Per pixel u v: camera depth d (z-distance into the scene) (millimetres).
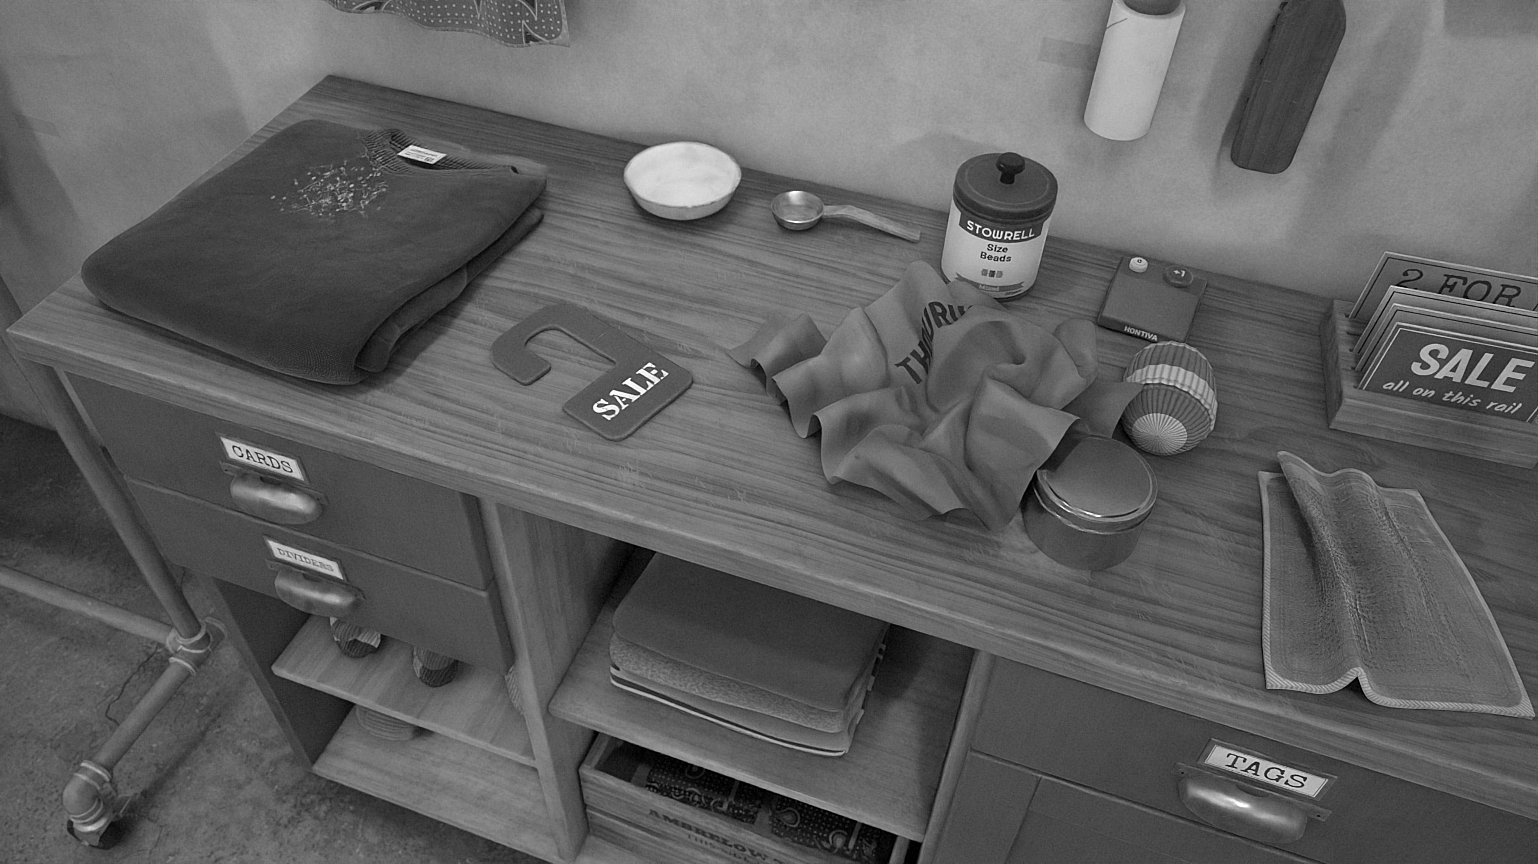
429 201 970
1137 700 742
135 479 1015
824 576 750
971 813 913
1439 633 721
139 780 1503
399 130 1100
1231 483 816
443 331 905
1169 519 791
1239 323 939
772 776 1069
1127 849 886
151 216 932
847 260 983
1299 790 746
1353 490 792
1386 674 702
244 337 845
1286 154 858
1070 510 725
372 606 1023
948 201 1032
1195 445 815
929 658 1164
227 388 854
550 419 841
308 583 1014
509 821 1385
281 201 957
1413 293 821
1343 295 964
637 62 1044
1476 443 831
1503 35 791
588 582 1137
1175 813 815
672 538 777
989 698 797
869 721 1112
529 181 1009
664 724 1104
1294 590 745
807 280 963
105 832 1401
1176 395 795
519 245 985
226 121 1279
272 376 864
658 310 930
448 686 1273
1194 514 795
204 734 1551
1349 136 873
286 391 853
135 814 1470
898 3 922
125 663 1624
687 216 991
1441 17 796
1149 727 757
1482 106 827
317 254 892
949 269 953
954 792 941
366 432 827
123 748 1383
